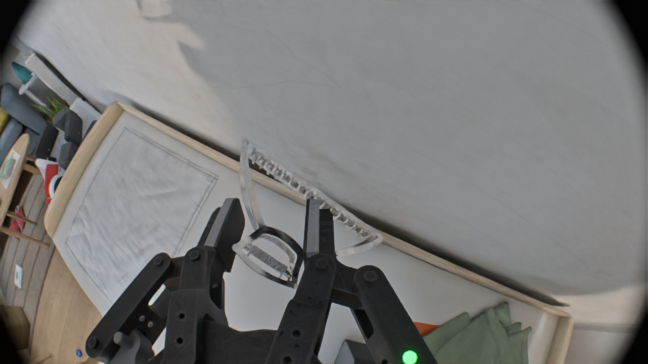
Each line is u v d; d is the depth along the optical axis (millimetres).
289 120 157
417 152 122
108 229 244
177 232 253
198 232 256
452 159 111
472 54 57
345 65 91
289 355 51
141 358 51
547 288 193
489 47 51
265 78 124
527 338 195
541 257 140
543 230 110
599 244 78
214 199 272
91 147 278
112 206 257
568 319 193
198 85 164
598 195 59
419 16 55
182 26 100
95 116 535
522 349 190
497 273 235
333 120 134
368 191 204
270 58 106
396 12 58
